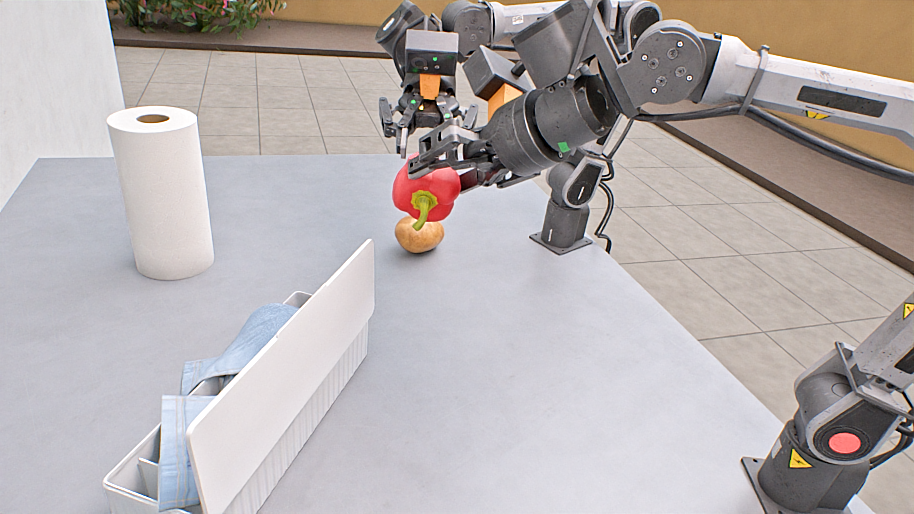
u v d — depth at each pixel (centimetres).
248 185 117.0
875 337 54.4
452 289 92.8
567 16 47.3
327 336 61.0
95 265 87.4
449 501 59.2
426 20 75.1
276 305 70.2
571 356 81.6
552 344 83.5
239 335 67.3
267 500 56.9
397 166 134.5
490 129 55.7
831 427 55.0
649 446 68.7
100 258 89.1
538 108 52.7
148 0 545.2
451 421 68.6
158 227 81.6
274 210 109.0
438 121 76.7
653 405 74.8
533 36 48.2
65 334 73.8
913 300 51.8
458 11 80.7
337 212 111.2
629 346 85.1
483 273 98.1
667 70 45.7
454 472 62.3
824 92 44.0
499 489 61.1
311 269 93.2
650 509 61.1
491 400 72.3
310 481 59.3
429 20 80.2
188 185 81.1
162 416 54.8
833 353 59.4
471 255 102.9
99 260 88.6
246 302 83.8
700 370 82.2
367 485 59.7
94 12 196.1
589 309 92.3
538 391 74.7
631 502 61.5
